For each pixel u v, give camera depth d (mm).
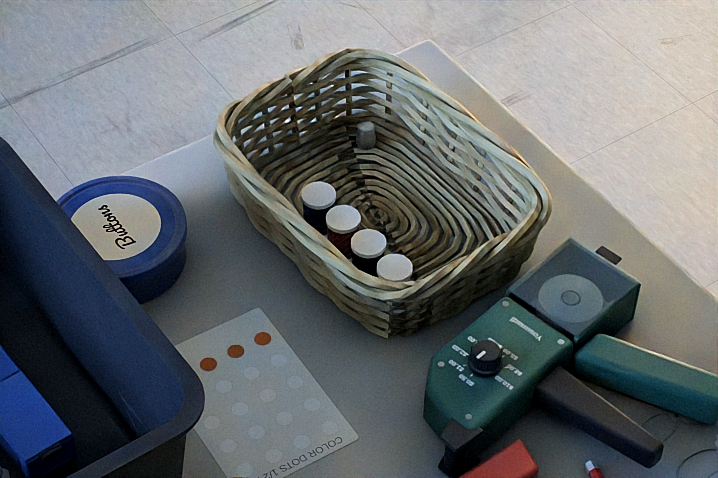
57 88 2525
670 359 1157
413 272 1255
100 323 1109
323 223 1260
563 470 1131
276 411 1165
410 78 1322
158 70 2557
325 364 1197
